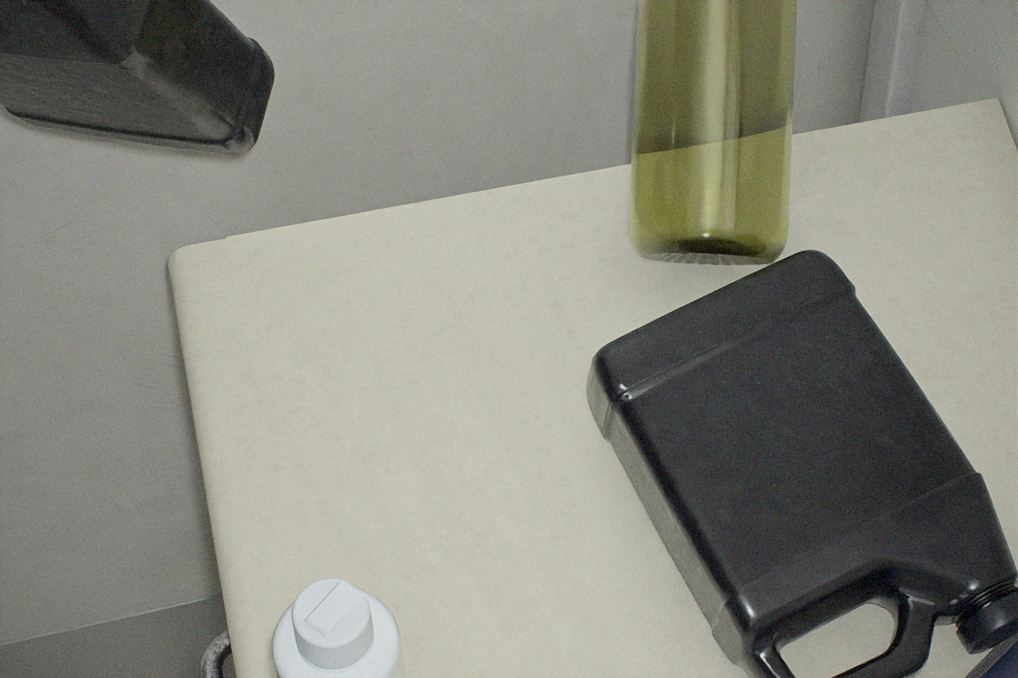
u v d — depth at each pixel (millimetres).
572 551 1266
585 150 1654
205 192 1601
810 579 1195
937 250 1349
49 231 1597
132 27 1150
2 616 1945
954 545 1209
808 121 1683
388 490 1285
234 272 1353
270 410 1310
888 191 1368
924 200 1365
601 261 1351
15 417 1745
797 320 1246
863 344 1243
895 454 1220
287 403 1312
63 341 1689
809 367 1236
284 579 1262
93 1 1128
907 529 1207
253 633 1248
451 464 1292
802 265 1258
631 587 1255
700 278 1344
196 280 1351
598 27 1561
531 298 1340
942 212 1361
